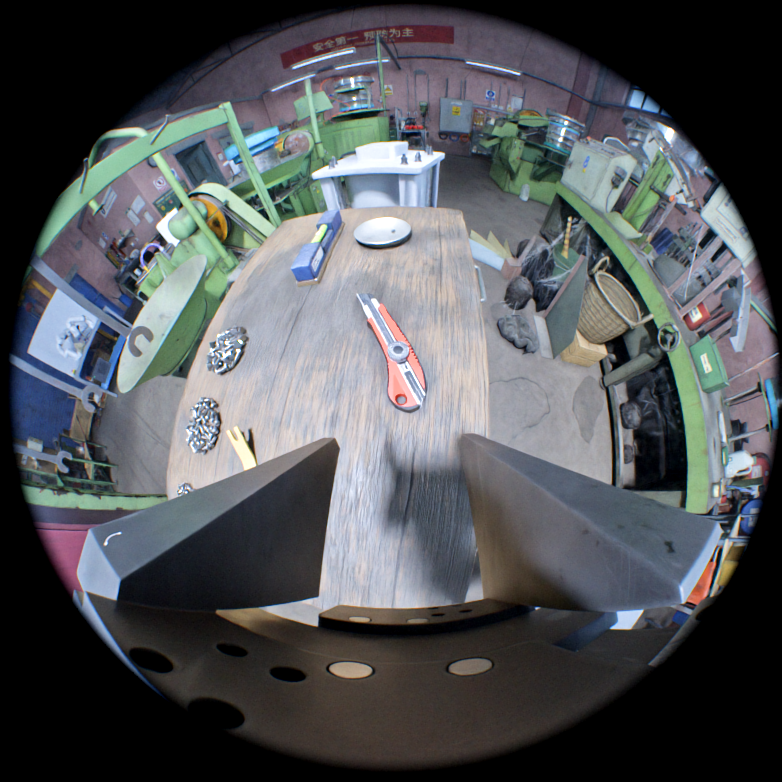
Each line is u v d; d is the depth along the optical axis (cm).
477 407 20.4
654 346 51.7
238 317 27.4
